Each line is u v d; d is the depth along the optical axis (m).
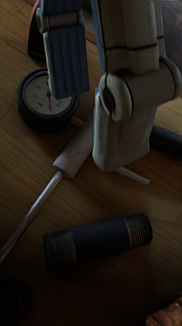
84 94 0.313
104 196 0.248
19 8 0.358
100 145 0.094
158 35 0.080
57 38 0.131
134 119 0.081
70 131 0.279
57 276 0.190
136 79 0.073
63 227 0.217
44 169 0.245
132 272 0.211
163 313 0.175
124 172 0.254
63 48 0.134
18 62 0.307
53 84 0.140
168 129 0.323
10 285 0.170
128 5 0.068
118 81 0.071
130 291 0.200
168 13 1.984
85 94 0.314
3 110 0.265
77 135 0.258
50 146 0.261
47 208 0.223
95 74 0.336
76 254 0.182
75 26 0.136
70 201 0.234
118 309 0.188
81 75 0.146
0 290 0.165
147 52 0.074
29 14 0.357
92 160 0.268
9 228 0.201
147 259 0.222
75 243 0.187
